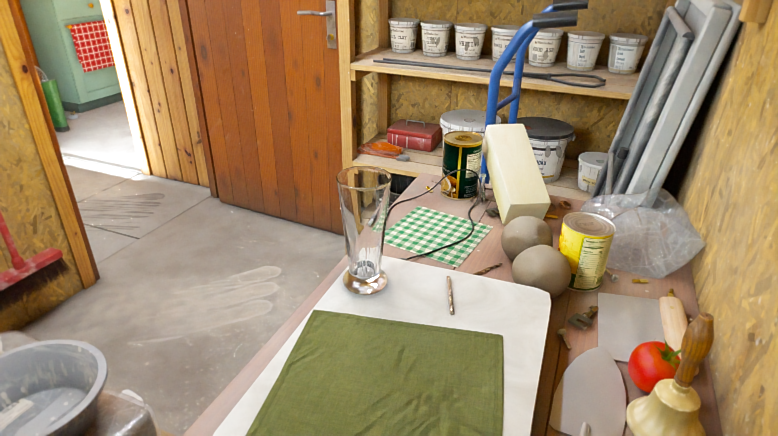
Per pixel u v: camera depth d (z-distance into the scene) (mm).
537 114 2077
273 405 543
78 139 3631
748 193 653
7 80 1677
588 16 1854
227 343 1832
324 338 635
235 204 2749
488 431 518
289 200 2558
